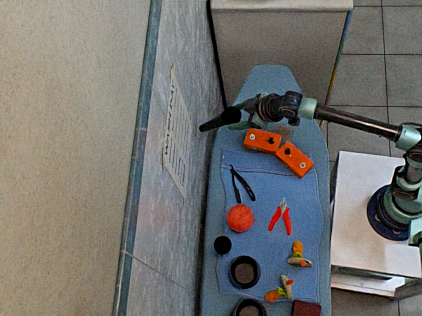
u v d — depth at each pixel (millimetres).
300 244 1534
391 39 2697
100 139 668
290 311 1485
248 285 1446
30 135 473
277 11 1595
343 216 1639
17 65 446
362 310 2256
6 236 435
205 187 1707
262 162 1644
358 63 2667
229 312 1499
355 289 2156
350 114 1130
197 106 1474
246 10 1597
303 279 1509
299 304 1438
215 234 1582
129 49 791
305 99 1151
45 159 506
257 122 1241
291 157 1604
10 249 442
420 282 1790
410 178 1270
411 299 2252
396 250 1588
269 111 1214
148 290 926
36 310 495
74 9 569
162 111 1004
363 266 1581
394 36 2701
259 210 1593
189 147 1339
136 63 834
